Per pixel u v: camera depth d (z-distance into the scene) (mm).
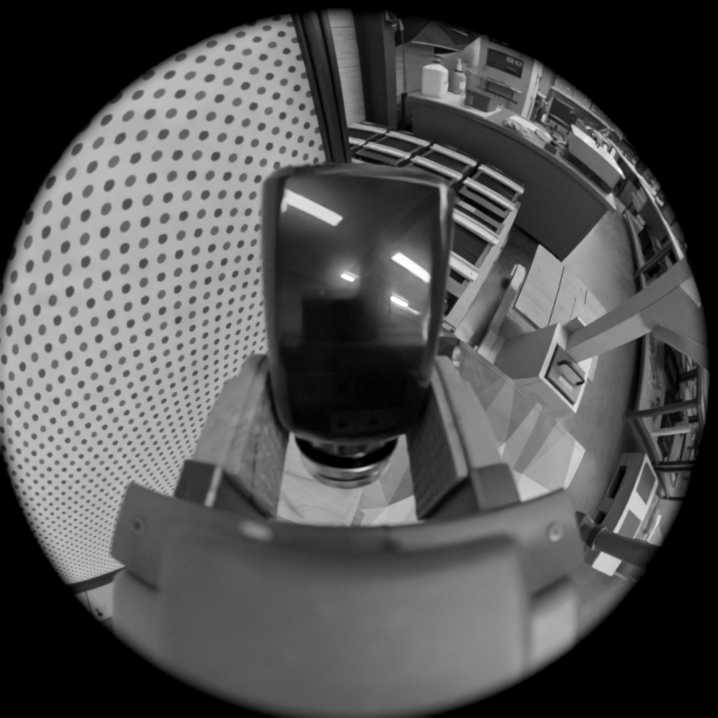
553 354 606
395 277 50
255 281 246
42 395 68
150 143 61
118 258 99
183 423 270
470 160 851
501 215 766
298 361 59
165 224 118
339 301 52
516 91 739
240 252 201
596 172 447
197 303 194
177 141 76
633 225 1062
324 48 58
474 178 824
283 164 162
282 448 83
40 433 66
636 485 572
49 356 70
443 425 58
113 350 132
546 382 591
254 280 243
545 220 960
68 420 100
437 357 78
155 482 262
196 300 191
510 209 758
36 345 55
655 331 221
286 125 128
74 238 57
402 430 71
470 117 678
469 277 697
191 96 52
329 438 71
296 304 52
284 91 95
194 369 241
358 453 80
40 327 55
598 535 115
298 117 128
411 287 51
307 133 150
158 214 107
